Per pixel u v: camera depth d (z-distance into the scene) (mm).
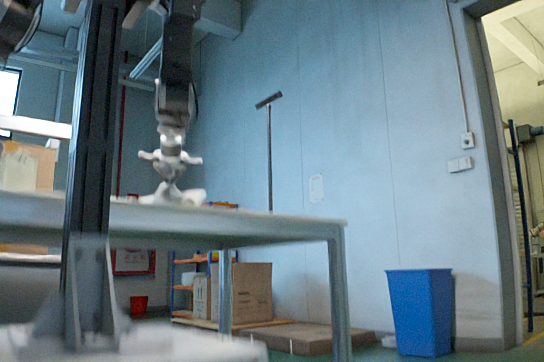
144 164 7212
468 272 2940
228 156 5895
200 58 6967
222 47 6423
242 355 584
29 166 932
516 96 7855
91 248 649
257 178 5235
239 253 5373
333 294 1388
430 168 3289
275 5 5355
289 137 4797
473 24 3254
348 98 4104
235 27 5934
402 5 3689
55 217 896
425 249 3243
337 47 4319
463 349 2879
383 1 3877
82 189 674
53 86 6536
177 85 876
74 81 6397
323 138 4327
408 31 3608
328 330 3472
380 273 3559
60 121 6164
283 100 4976
